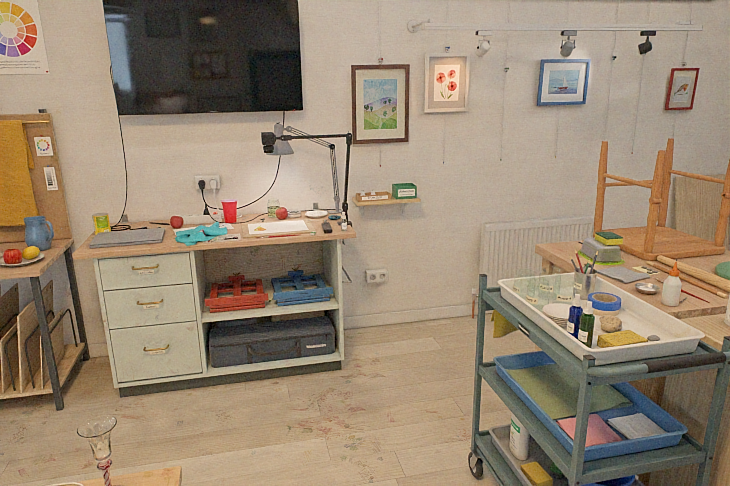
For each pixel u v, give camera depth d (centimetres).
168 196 305.9
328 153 318.9
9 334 264.7
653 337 156.3
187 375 279.7
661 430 164.4
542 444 161.3
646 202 376.5
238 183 312.4
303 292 288.6
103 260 254.4
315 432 248.9
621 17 335.2
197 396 279.0
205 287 314.5
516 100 335.2
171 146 299.0
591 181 362.4
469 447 216.2
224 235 273.3
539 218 357.4
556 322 164.2
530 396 175.0
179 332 272.0
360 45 306.0
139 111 281.1
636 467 149.7
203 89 284.9
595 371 132.6
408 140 323.7
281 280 321.0
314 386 286.4
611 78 345.0
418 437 244.2
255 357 289.5
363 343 332.3
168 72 279.0
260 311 281.7
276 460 230.9
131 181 299.5
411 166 332.2
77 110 284.0
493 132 337.7
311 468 225.8
